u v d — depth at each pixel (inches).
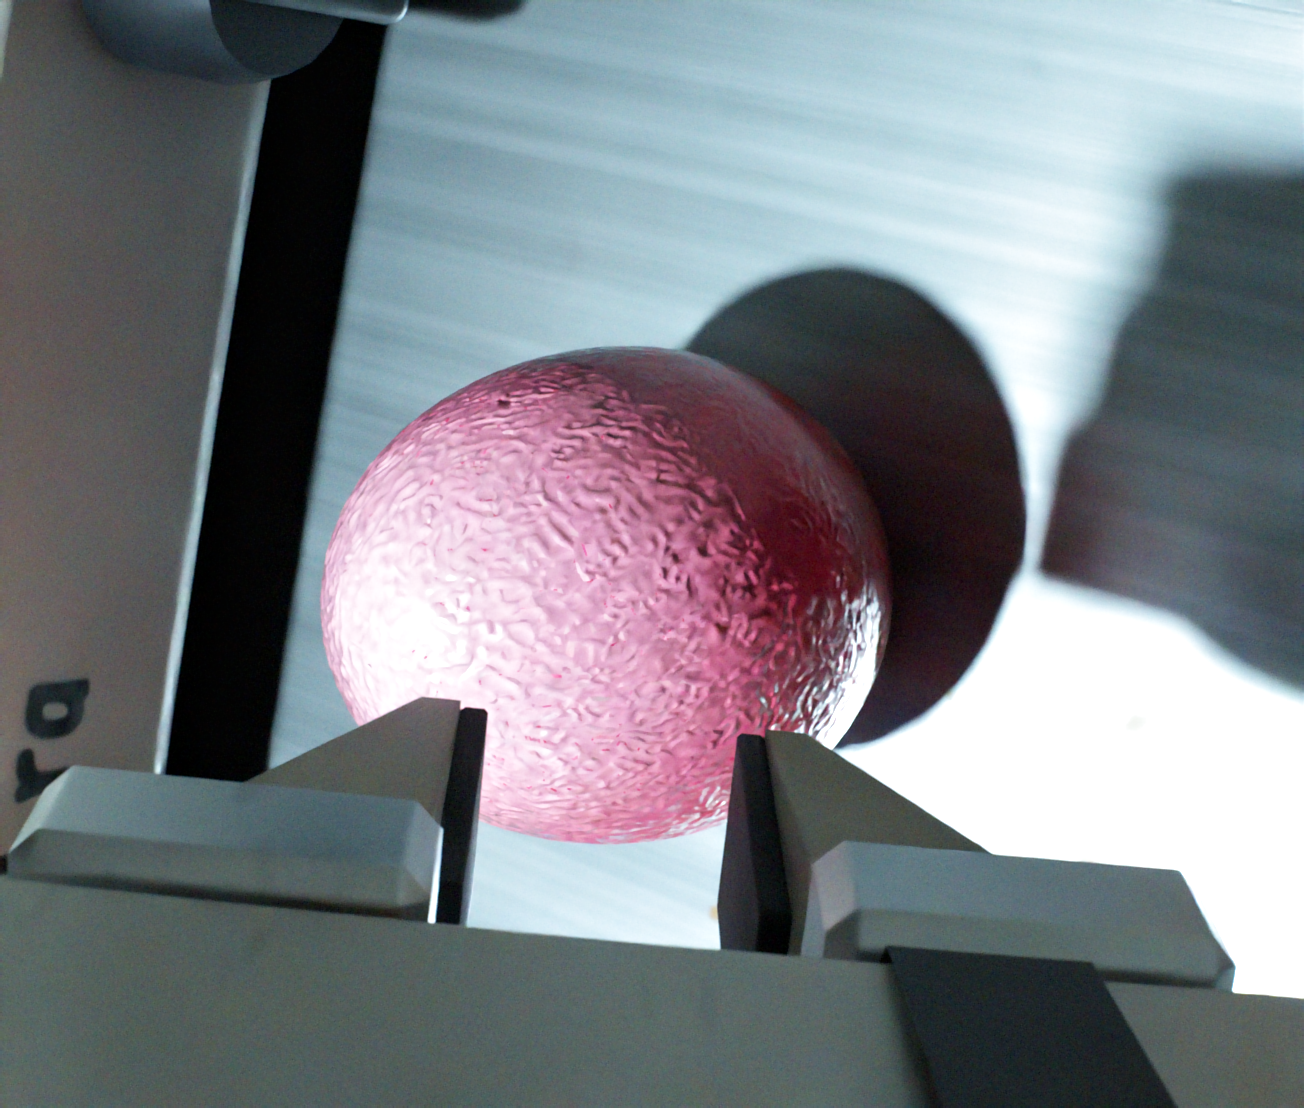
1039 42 9.35
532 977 4.49
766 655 8.45
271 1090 3.98
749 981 4.57
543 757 8.22
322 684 11.55
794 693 8.60
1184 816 9.18
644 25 10.36
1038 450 9.45
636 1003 4.44
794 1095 4.17
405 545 8.13
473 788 6.59
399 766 6.28
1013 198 9.45
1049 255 9.38
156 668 11.01
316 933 4.57
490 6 10.82
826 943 5.03
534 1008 4.38
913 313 9.72
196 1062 4.04
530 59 10.71
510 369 8.79
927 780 9.79
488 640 8.03
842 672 8.82
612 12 10.45
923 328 9.70
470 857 6.56
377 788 6.03
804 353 10.01
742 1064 4.26
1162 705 9.21
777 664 8.49
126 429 10.50
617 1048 4.26
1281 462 8.90
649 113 10.37
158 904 4.60
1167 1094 4.09
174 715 12.12
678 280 10.33
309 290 11.49
